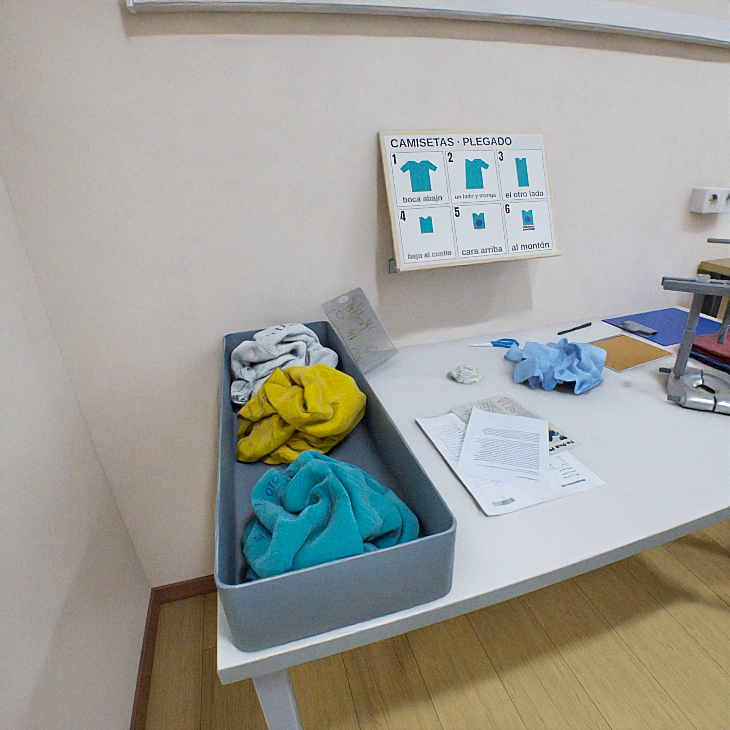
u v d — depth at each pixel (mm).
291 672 1123
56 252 882
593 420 830
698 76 1125
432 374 1043
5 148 785
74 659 778
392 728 991
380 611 478
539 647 1150
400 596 477
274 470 551
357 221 1035
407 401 932
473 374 994
